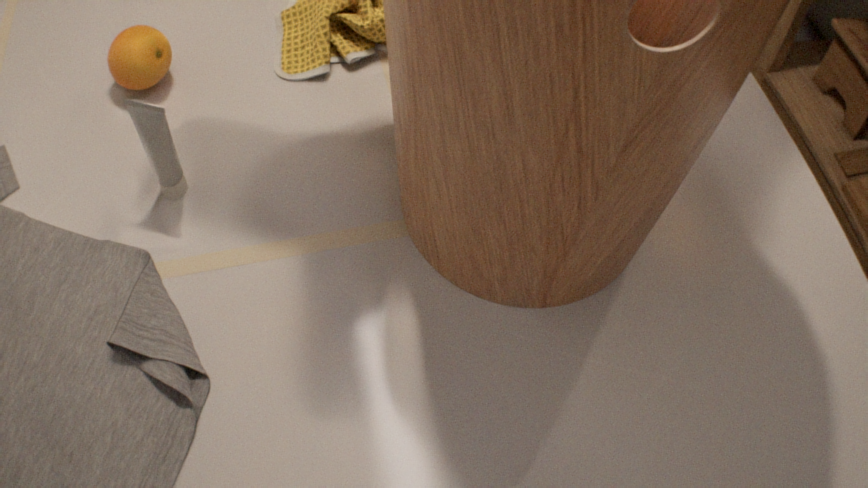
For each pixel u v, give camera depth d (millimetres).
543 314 591
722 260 624
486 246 522
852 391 555
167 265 601
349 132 684
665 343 579
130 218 625
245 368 556
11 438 506
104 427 520
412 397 550
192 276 597
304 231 625
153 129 562
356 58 718
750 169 681
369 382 555
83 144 669
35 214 624
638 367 568
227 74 721
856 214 1333
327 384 553
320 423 536
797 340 582
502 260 530
